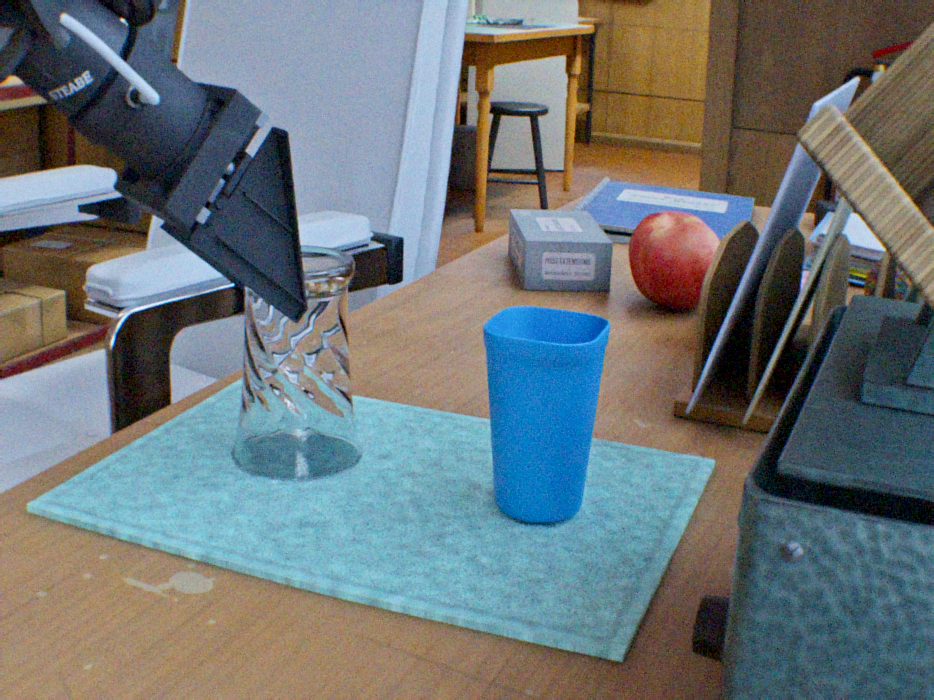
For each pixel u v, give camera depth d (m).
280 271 0.665
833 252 0.855
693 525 0.678
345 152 1.567
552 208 5.549
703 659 0.543
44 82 0.592
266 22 1.648
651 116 7.483
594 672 0.531
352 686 0.513
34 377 1.617
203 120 0.631
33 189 1.567
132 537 0.627
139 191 0.648
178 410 0.816
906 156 0.595
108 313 1.137
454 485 0.708
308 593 0.588
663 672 0.532
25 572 0.589
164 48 2.912
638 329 1.043
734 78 2.535
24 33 0.576
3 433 1.413
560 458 0.643
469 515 0.670
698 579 0.617
